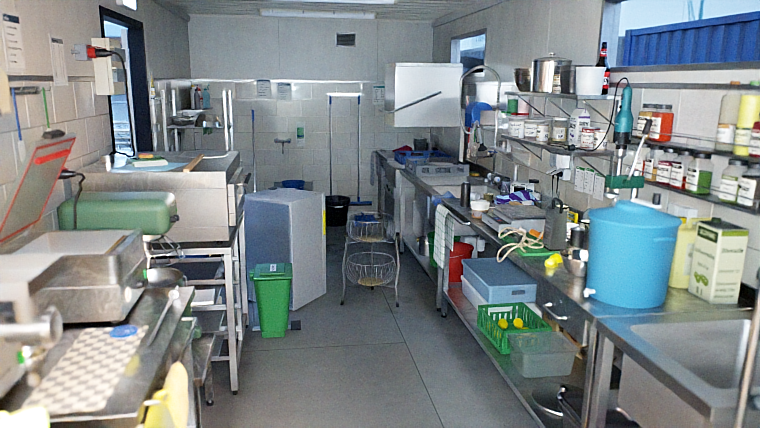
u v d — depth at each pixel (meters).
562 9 3.769
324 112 7.125
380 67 7.099
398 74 5.608
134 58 4.594
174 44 5.866
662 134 2.627
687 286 2.391
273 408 3.122
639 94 2.965
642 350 1.830
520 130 3.894
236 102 6.940
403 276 5.274
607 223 2.143
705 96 2.493
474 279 3.964
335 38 6.940
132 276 2.223
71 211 2.492
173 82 5.771
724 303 2.229
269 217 4.339
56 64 2.848
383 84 7.153
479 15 5.397
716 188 2.443
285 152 7.167
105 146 3.590
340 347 3.850
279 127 7.085
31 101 2.569
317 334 4.043
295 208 4.269
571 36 3.660
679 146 2.511
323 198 4.590
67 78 2.987
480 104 5.013
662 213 2.194
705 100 2.494
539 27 4.120
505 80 4.792
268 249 4.407
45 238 2.324
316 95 7.062
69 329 2.051
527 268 2.685
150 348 1.914
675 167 2.555
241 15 6.718
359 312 4.438
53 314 1.574
